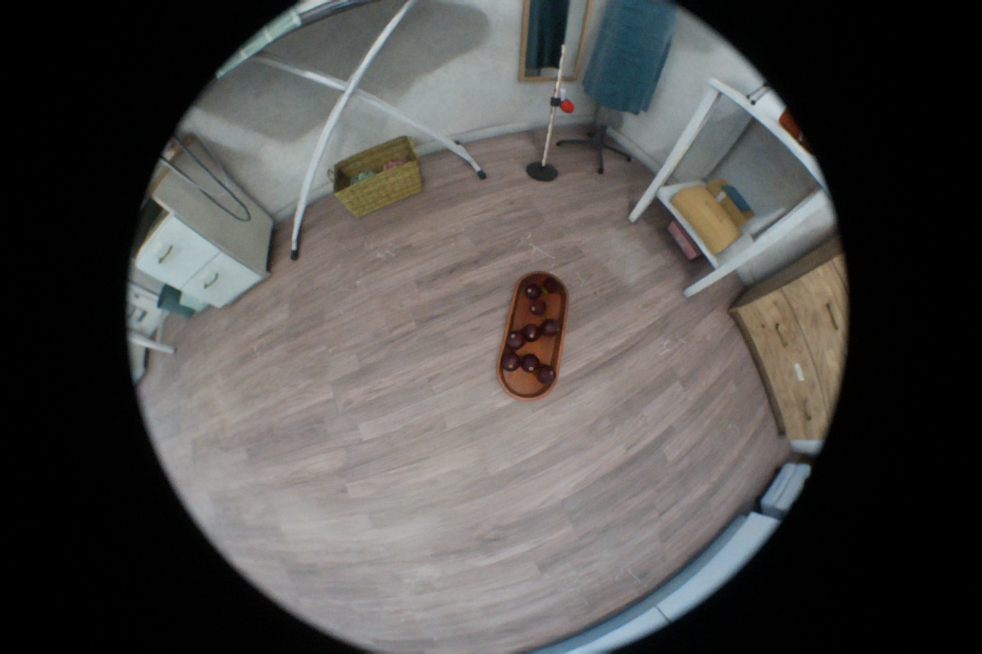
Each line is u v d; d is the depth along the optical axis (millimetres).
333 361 747
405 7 330
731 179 689
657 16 322
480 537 531
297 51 400
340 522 529
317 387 710
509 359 650
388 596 419
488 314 802
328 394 702
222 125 438
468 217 968
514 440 650
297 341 776
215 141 465
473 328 785
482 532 538
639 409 664
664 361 719
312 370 733
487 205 994
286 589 351
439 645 321
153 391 622
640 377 704
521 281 774
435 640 334
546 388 655
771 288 541
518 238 920
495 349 758
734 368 683
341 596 391
